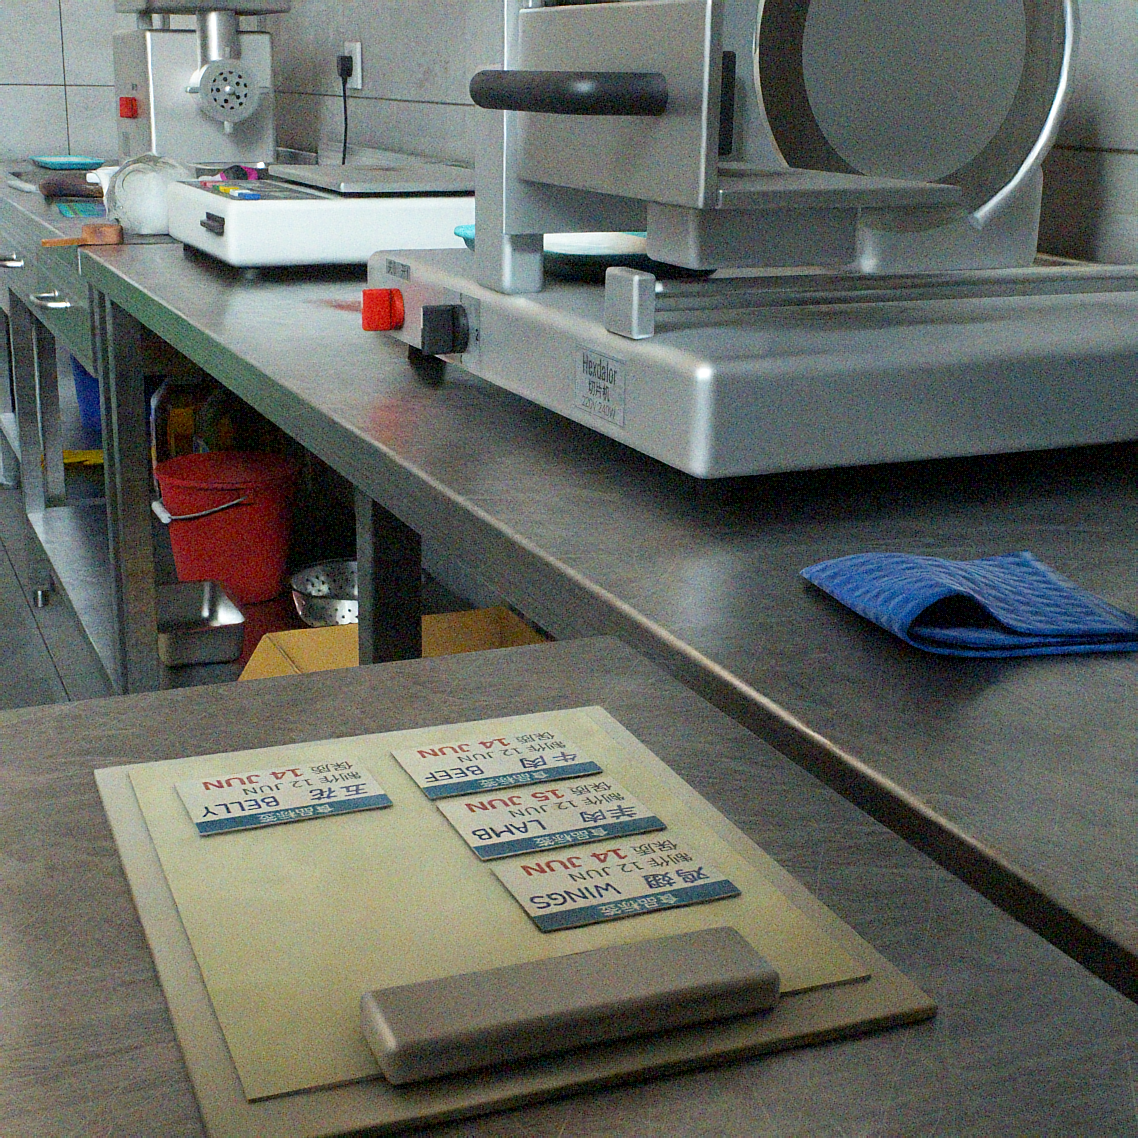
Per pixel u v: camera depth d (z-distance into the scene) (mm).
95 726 599
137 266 1961
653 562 812
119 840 503
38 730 595
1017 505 934
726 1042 403
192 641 2543
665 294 945
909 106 1170
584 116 963
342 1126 369
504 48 1044
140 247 2165
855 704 633
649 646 723
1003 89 1197
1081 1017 424
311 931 449
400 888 474
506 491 944
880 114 1162
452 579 3071
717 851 500
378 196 1930
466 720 611
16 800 538
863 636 710
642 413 928
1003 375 941
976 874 523
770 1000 412
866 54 1145
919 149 1182
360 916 457
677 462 897
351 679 650
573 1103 385
